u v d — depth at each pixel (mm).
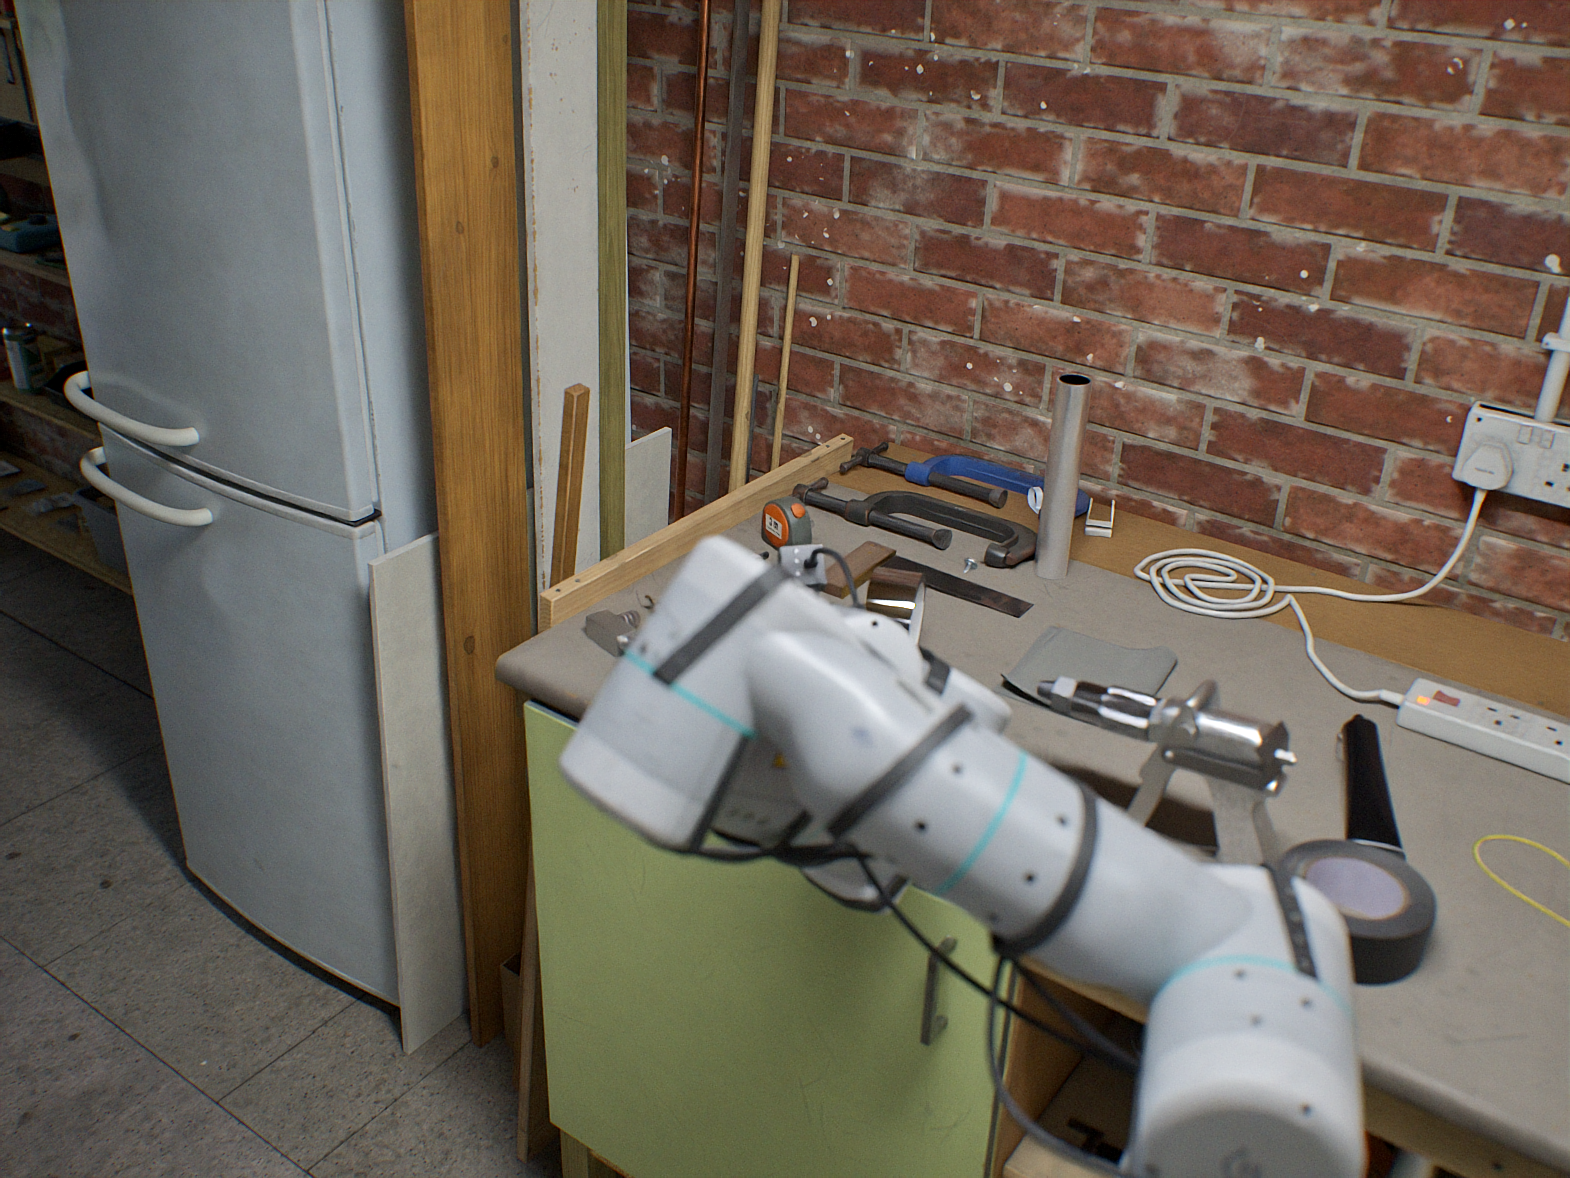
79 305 2178
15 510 3597
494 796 2195
